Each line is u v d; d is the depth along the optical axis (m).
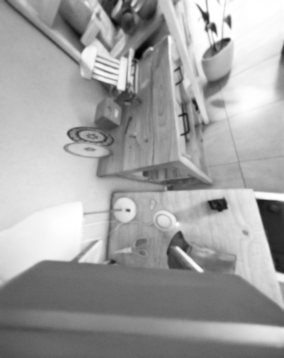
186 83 0.856
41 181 0.438
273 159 0.808
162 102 0.430
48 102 0.503
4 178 0.367
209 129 1.135
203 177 0.699
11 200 0.371
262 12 1.095
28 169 0.415
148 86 0.510
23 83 0.446
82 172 0.568
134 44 0.575
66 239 0.126
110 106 0.525
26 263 0.110
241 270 0.282
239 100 1.033
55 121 0.512
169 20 0.484
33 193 0.415
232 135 1.000
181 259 0.081
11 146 0.391
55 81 0.541
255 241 0.280
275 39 0.976
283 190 0.745
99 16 0.539
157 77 0.486
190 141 0.733
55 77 0.544
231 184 0.920
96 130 0.438
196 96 0.848
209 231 0.341
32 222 0.134
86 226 0.539
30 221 0.135
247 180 0.866
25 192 0.399
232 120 1.028
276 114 0.856
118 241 0.553
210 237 0.336
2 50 0.415
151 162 0.392
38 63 0.498
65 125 0.542
